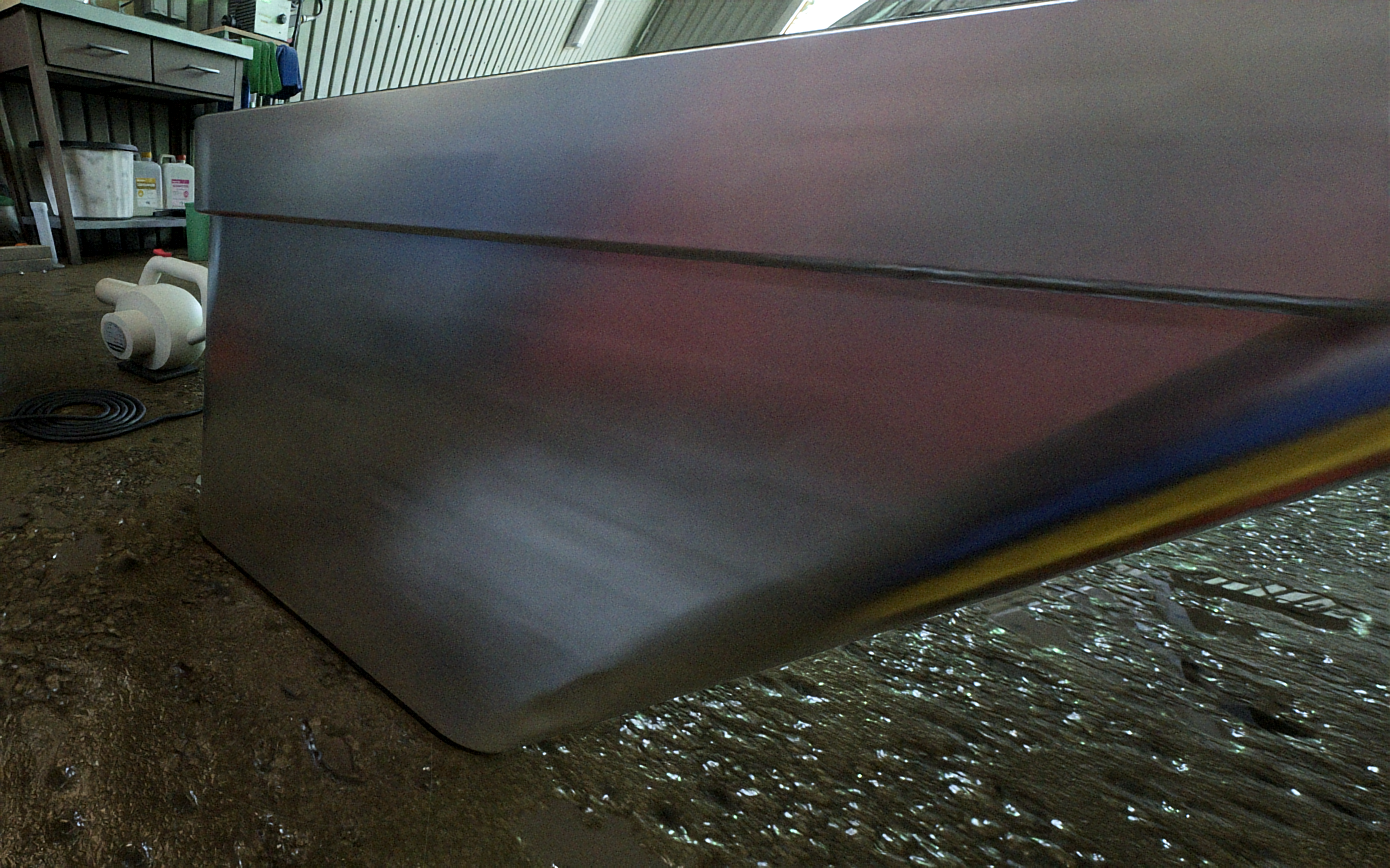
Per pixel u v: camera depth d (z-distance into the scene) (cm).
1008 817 24.7
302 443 23.8
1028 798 25.6
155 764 25.9
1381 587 41.0
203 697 29.3
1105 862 23.1
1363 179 5.2
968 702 30.4
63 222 173.0
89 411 66.2
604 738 27.8
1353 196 5.3
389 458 19.6
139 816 23.8
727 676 14.6
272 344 21.9
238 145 17.0
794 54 7.6
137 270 176.5
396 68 266.3
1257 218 5.7
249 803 24.4
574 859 22.7
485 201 11.9
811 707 30.0
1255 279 5.8
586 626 16.2
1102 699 30.9
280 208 16.9
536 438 14.4
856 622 11.3
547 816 24.2
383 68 261.0
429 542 20.2
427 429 17.4
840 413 9.4
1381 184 5.2
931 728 28.8
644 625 14.6
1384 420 6.2
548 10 313.8
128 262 194.4
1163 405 7.0
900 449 9.1
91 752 26.3
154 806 24.2
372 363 17.9
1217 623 37.1
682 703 29.9
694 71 8.4
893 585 10.3
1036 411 7.8
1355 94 5.1
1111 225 6.3
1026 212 6.7
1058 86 6.2
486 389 14.9
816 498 10.3
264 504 29.9
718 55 8.1
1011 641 35.0
